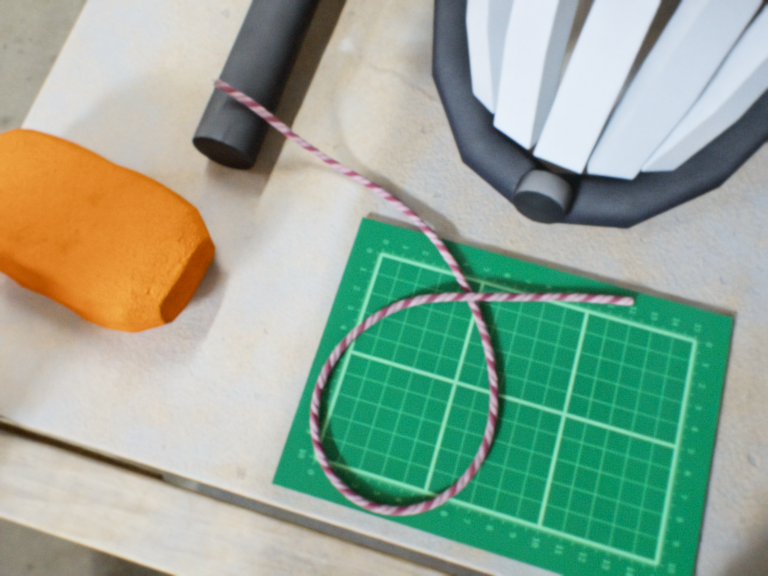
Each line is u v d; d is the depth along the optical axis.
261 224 0.368
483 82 0.341
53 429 0.336
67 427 0.337
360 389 0.338
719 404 0.334
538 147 0.329
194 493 0.345
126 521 0.340
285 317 0.352
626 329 0.346
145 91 0.394
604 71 0.292
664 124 0.307
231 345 0.348
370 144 0.382
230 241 0.365
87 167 0.337
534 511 0.320
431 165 0.378
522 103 0.322
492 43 0.321
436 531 0.318
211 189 0.375
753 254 0.360
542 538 0.316
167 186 0.376
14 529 0.610
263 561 0.334
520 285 0.354
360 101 0.391
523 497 0.322
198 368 0.345
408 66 0.397
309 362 0.345
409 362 0.342
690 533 0.316
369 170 0.377
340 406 0.336
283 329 0.351
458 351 0.343
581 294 0.348
